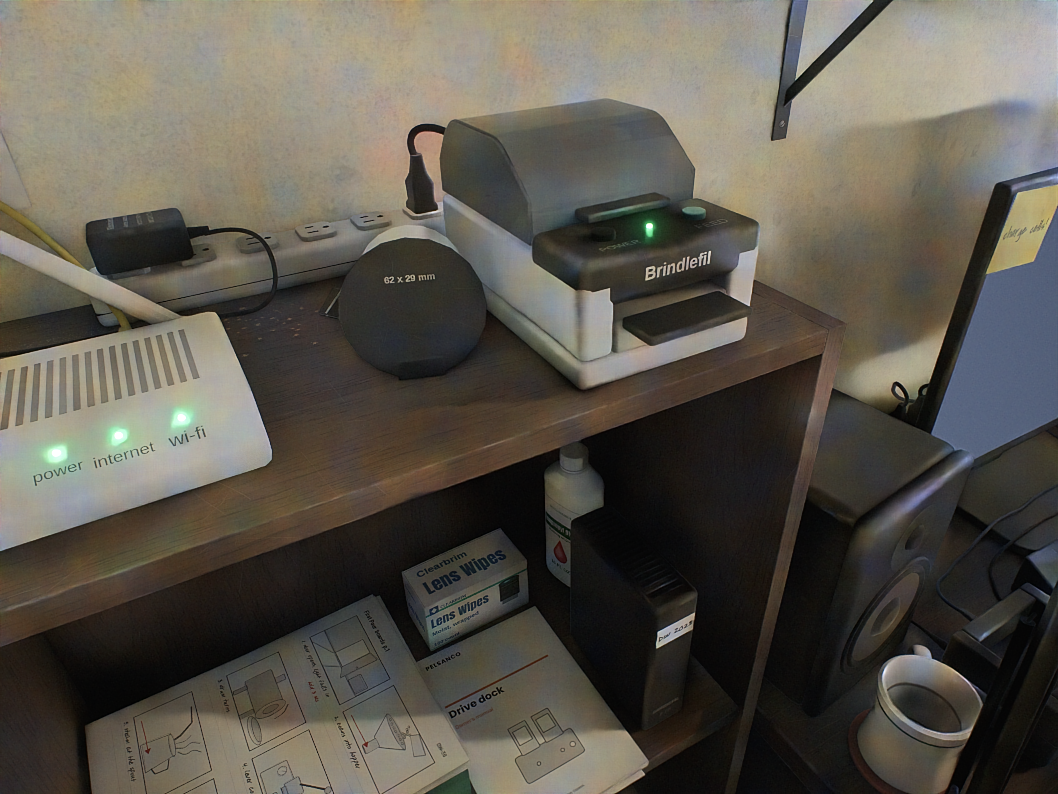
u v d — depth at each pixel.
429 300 0.409
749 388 0.551
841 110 0.847
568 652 0.746
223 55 0.523
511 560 0.776
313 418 0.397
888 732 0.642
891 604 0.689
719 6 0.702
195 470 0.340
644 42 0.682
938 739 0.603
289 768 0.603
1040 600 0.747
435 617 0.740
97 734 0.631
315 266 0.547
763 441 0.554
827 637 0.659
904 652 0.788
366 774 0.597
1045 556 0.826
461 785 0.608
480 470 0.375
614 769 0.640
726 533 0.633
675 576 0.615
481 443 0.372
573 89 0.669
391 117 0.601
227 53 0.523
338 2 0.542
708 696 0.706
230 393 0.358
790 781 0.793
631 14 0.662
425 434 0.381
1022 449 1.060
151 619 0.675
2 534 0.309
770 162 0.832
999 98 0.981
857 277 1.016
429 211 0.584
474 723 0.684
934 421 0.752
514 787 0.631
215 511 0.333
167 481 0.335
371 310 0.406
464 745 0.618
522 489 0.836
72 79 0.487
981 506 0.959
